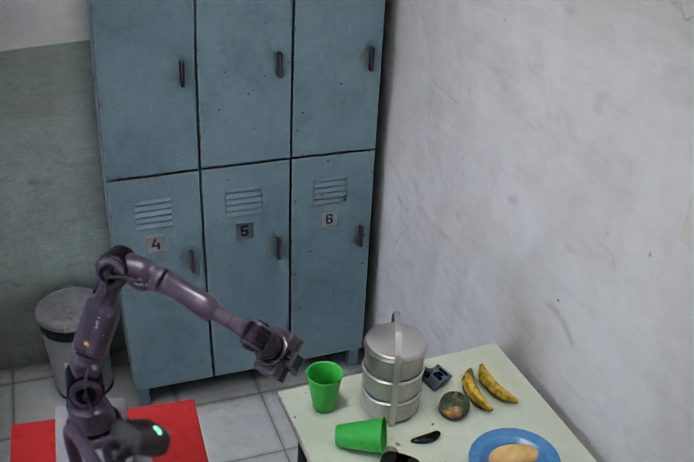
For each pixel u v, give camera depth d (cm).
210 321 265.5
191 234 244.4
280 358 145.0
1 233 256.5
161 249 242.6
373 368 166.1
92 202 265.6
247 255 257.1
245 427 271.3
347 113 244.0
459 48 201.6
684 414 140.0
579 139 159.5
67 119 246.1
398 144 250.1
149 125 219.7
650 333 147.0
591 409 169.9
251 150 237.5
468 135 205.2
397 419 171.9
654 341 146.2
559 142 166.6
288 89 231.6
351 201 262.3
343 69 235.3
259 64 223.6
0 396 271.2
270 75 226.9
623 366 156.7
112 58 204.5
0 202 250.6
